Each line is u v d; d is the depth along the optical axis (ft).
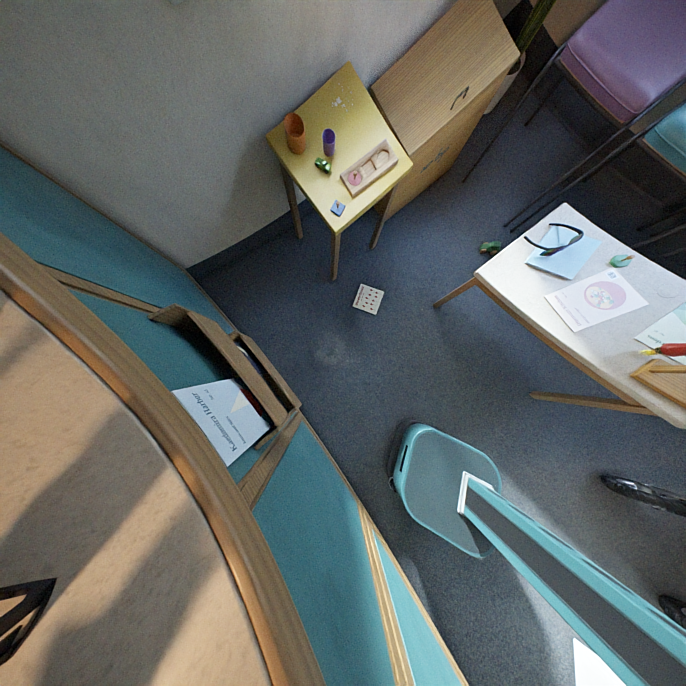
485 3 4.074
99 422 0.781
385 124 3.303
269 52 2.908
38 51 2.264
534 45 5.379
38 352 0.803
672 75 3.689
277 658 0.733
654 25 3.768
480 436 4.396
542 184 5.298
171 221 3.412
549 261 3.437
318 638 1.361
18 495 0.751
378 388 4.381
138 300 1.916
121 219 3.144
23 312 0.821
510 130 5.420
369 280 4.750
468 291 4.870
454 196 5.172
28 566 0.733
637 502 4.435
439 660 3.021
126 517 0.751
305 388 4.263
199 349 2.119
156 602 0.732
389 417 4.307
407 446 3.540
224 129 3.036
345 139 3.233
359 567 2.265
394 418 4.312
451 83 3.926
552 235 3.496
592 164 5.388
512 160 5.341
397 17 3.670
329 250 4.783
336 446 4.143
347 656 1.515
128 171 2.861
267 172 3.674
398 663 2.028
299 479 2.109
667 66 3.699
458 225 5.085
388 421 4.294
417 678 2.242
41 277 0.908
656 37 3.749
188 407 1.408
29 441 0.768
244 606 0.746
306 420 3.772
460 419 4.416
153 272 2.707
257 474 1.560
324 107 3.261
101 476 0.762
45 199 2.160
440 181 5.199
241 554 0.755
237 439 1.545
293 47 3.021
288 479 1.920
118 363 0.831
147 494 0.760
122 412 0.788
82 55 2.339
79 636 0.720
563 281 3.439
